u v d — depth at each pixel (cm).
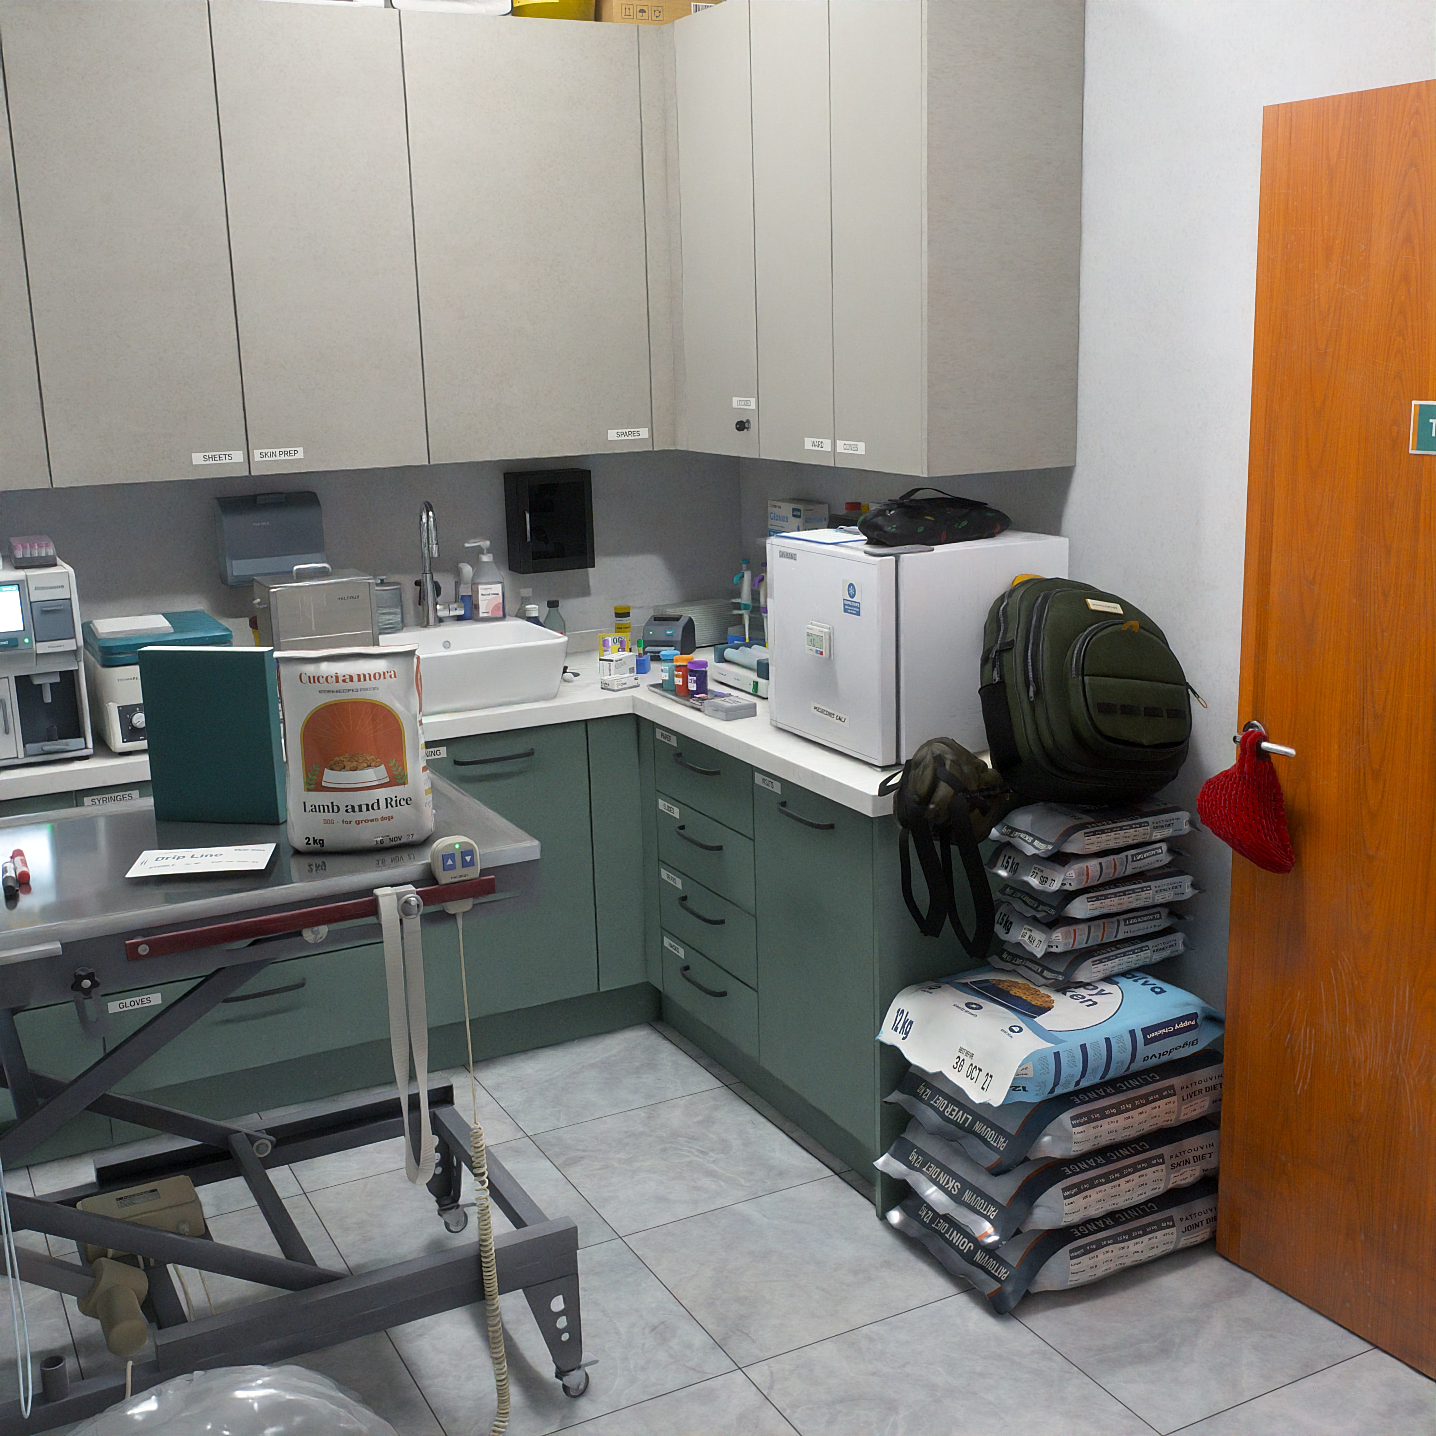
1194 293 313.9
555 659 400.8
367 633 382.4
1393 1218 284.4
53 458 361.6
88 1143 375.0
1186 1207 318.9
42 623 344.9
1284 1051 300.1
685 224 409.5
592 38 399.8
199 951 240.0
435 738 387.0
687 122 401.9
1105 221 332.8
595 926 419.1
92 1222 242.9
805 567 345.3
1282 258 276.8
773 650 362.0
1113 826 314.5
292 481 421.4
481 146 392.2
